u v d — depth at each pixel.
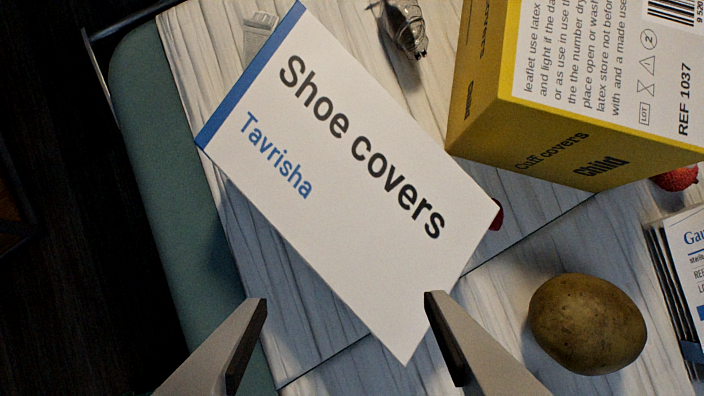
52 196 1.134
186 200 0.359
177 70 0.370
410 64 0.384
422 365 0.349
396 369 0.347
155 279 1.121
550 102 0.256
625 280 0.368
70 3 1.209
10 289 1.097
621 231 0.374
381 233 0.265
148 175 0.361
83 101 1.173
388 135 0.274
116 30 0.402
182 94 0.368
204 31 0.375
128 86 0.370
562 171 0.344
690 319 0.348
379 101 0.276
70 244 1.120
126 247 1.128
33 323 1.089
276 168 0.266
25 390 1.067
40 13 1.200
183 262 0.352
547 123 0.270
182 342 1.104
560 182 0.370
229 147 0.266
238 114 0.269
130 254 1.126
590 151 0.294
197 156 0.364
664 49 0.266
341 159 0.270
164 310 1.112
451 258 0.266
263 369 0.344
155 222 0.359
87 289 1.108
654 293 0.368
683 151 0.261
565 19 0.264
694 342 0.346
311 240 0.262
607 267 0.369
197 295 0.349
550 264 0.367
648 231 0.372
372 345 0.349
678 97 0.262
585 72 0.260
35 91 1.169
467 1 0.373
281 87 0.273
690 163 0.274
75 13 1.206
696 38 0.268
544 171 0.354
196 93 0.368
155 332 1.103
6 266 1.104
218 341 0.085
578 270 0.367
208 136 0.266
